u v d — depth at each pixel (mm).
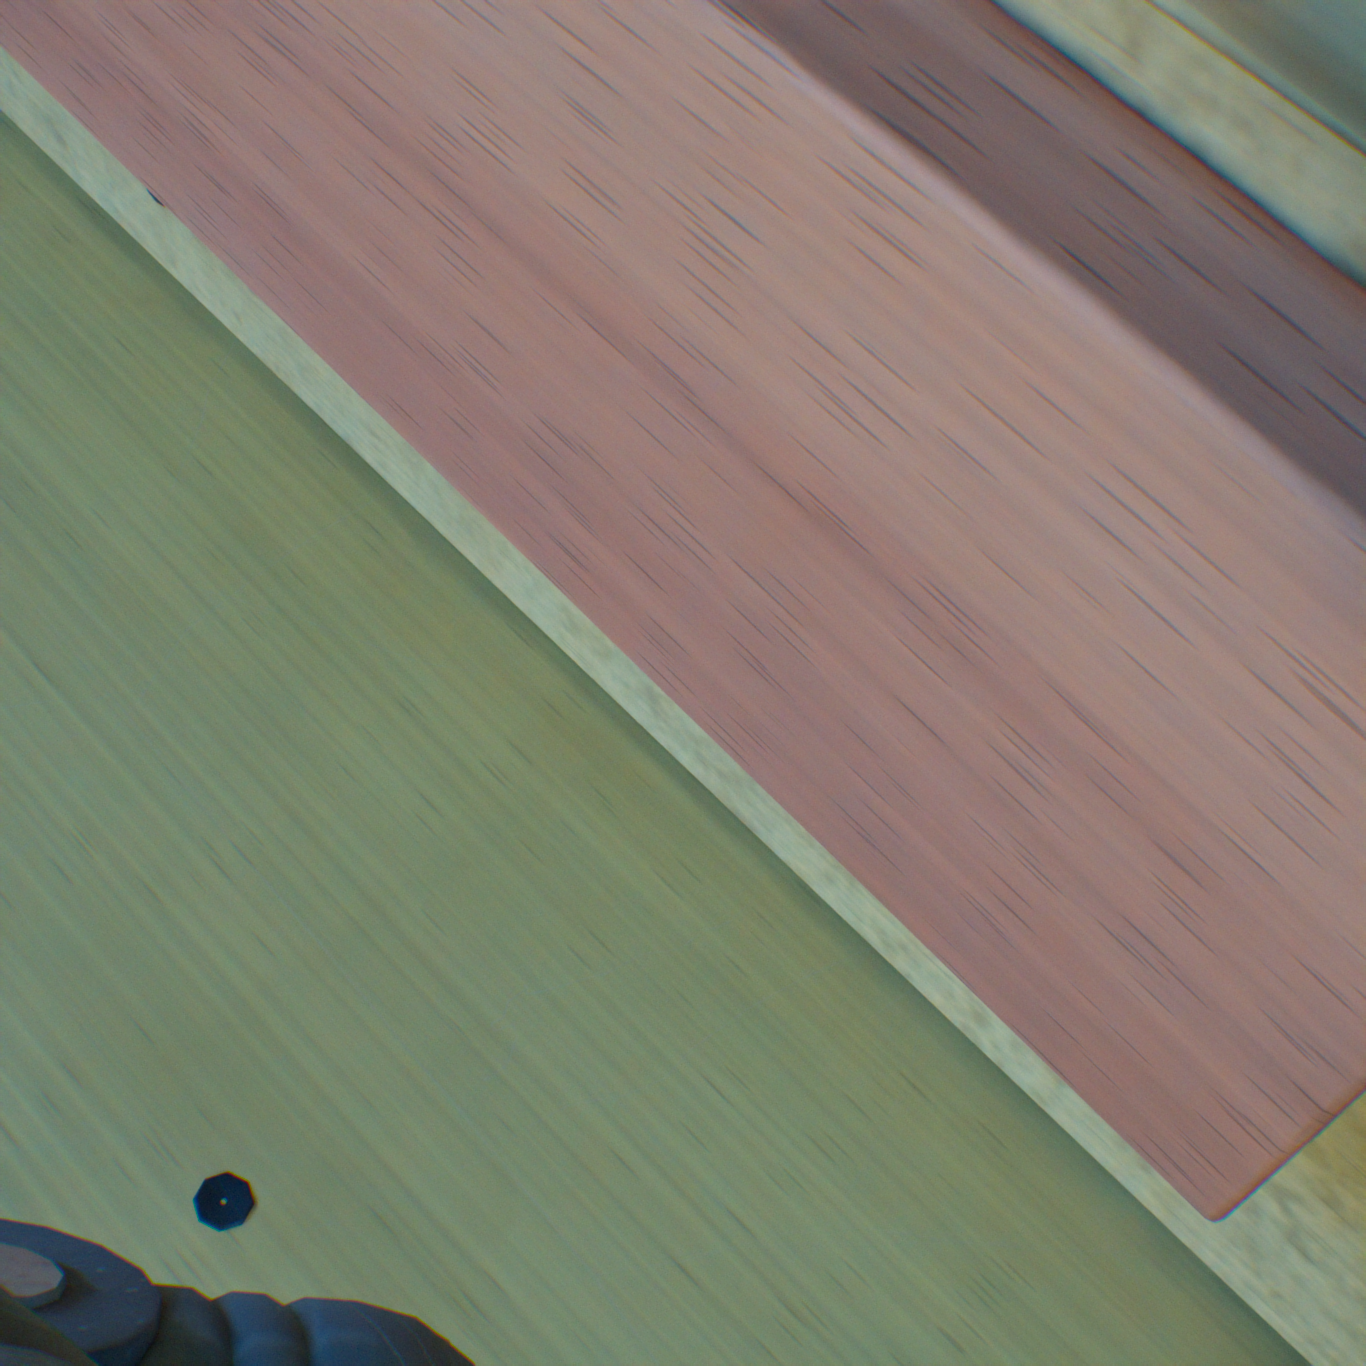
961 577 183
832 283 172
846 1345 266
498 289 218
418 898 296
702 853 302
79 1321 83
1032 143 158
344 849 299
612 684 307
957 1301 270
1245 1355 267
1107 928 199
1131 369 150
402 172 219
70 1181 272
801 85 160
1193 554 157
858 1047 287
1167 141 159
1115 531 163
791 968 293
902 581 191
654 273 193
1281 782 165
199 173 261
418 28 199
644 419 210
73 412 337
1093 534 165
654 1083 283
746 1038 287
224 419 337
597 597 244
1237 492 149
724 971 292
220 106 244
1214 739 169
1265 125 152
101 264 354
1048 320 154
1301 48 117
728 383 194
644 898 298
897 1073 286
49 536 324
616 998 289
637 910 297
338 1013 286
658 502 219
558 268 206
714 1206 275
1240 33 120
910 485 181
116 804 301
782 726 227
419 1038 285
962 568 182
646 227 189
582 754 309
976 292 159
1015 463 168
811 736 223
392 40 204
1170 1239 275
